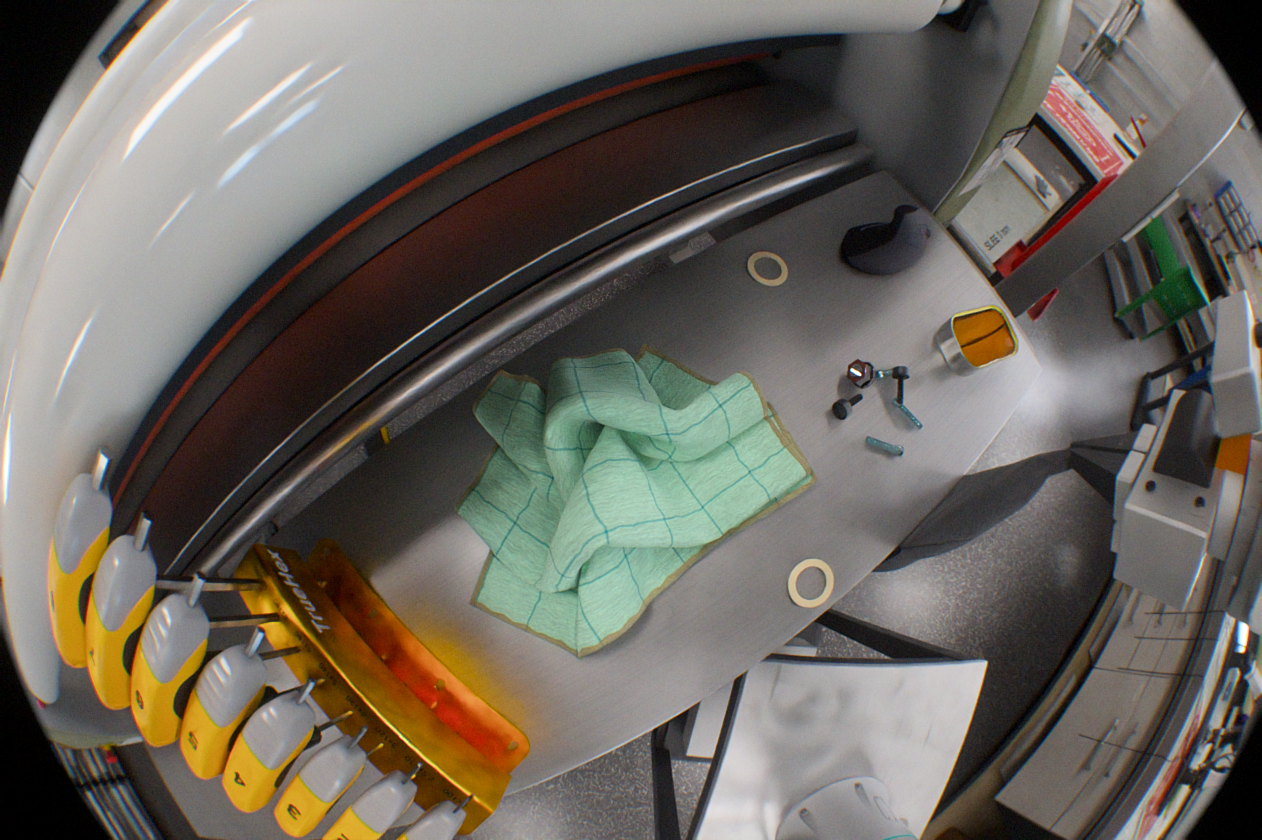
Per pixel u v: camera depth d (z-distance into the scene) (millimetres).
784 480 305
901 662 412
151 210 54
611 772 999
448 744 225
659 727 873
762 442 319
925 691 376
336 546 302
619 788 983
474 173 404
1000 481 224
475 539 310
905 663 407
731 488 308
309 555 298
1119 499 117
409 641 285
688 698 282
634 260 380
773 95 440
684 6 116
